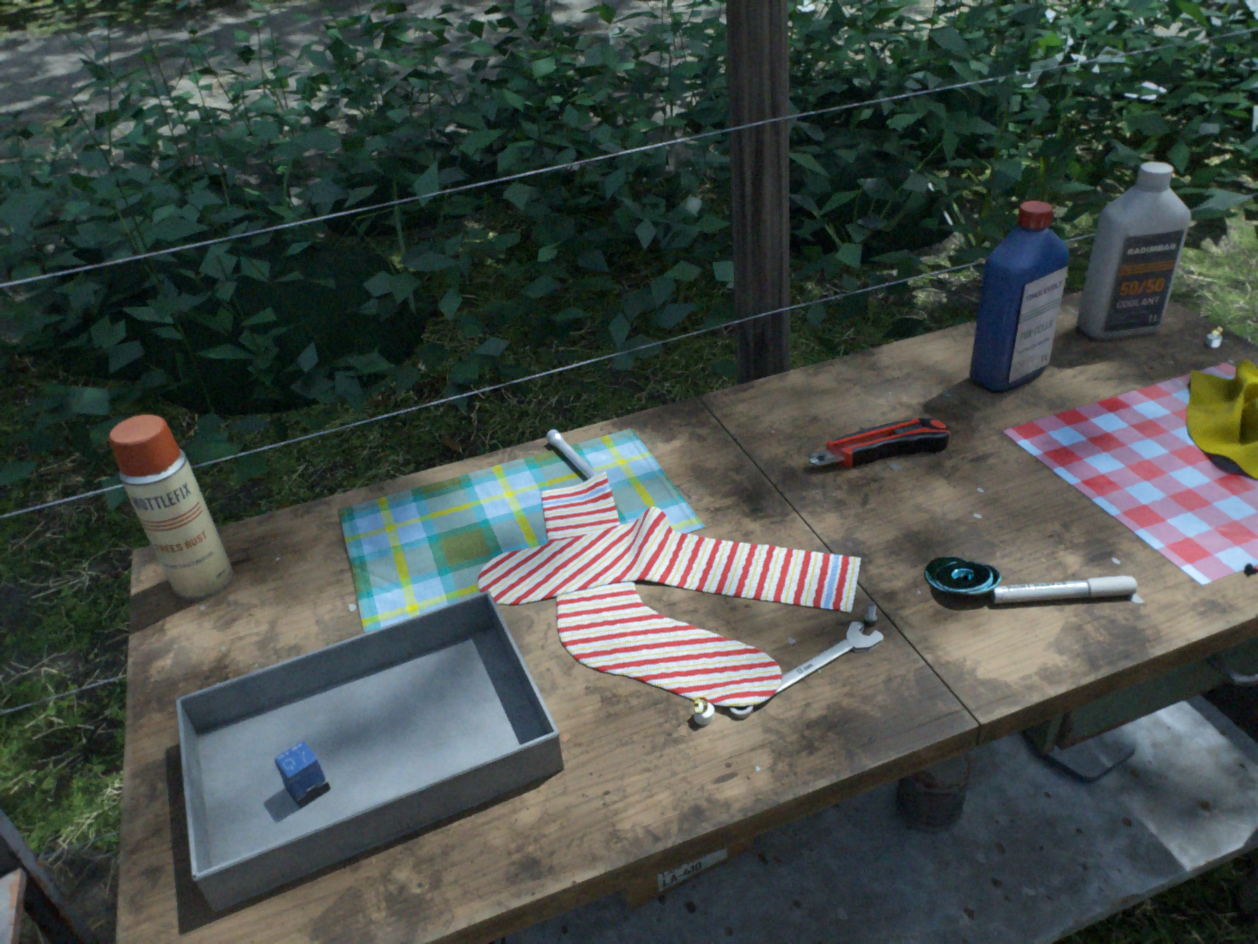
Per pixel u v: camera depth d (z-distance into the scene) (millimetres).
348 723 938
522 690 955
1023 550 1066
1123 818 1427
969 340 1427
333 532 1178
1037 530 1090
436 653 1003
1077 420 1248
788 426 1286
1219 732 1532
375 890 801
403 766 894
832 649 966
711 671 957
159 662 1026
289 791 868
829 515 1136
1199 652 962
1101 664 933
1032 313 1251
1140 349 1373
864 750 875
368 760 902
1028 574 1036
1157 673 955
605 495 1178
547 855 815
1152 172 1270
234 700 941
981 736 899
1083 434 1224
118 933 788
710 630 1005
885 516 1127
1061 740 1038
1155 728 1548
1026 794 1471
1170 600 992
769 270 1442
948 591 1020
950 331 1451
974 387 1327
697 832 822
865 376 1369
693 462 1238
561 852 816
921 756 879
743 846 1418
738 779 860
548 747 857
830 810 1474
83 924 1426
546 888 791
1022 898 1344
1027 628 976
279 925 783
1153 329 1391
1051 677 925
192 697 919
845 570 1056
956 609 1003
